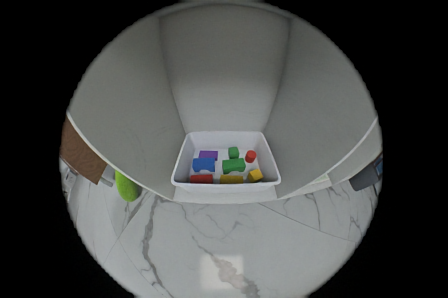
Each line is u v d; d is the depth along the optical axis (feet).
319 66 0.198
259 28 0.257
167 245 0.731
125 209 0.916
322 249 0.461
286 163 0.762
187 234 0.851
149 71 0.388
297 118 0.565
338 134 0.243
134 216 0.884
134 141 0.424
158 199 1.100
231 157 1.150
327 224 0.682
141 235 0.738
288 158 0.731
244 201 0.883
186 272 0.537
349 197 0.782
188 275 0.512
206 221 0.963
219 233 0.875
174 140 0.969
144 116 0.482
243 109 0.993
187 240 0.805
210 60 0.558
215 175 1.071
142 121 0.472
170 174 0.882
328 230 0.614
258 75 0.655
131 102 0.342
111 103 0.212
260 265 0.587
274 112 0.906
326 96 0.256
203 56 0.521
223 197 0.917
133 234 0.712
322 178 0.899
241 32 0.321
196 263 0.630
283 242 0.725
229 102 0.927
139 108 0.420
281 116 0.785
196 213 1.021
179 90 0.781
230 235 0.857
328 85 0.210
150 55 0.314
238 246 0.770
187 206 1.071
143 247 0.637
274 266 0.543
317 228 0.708
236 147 1.168
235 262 0.646
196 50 0.466
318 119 0.367
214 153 1.187
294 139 0.636
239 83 0.745
